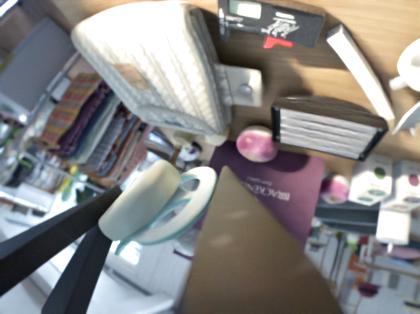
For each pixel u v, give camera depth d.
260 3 0.170
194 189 4.325
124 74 0.309
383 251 1.356
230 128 0.468
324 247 3.191
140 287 3.703
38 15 1.449
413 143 0.268
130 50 0.251
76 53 1.910
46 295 1.982
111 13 0.221
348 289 2.709
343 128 0.242
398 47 0.162
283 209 0.414
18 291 1.732
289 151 0.463
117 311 2.183
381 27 0.154
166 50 0.237
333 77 0.239
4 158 2.792
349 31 0.175
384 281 1.399
